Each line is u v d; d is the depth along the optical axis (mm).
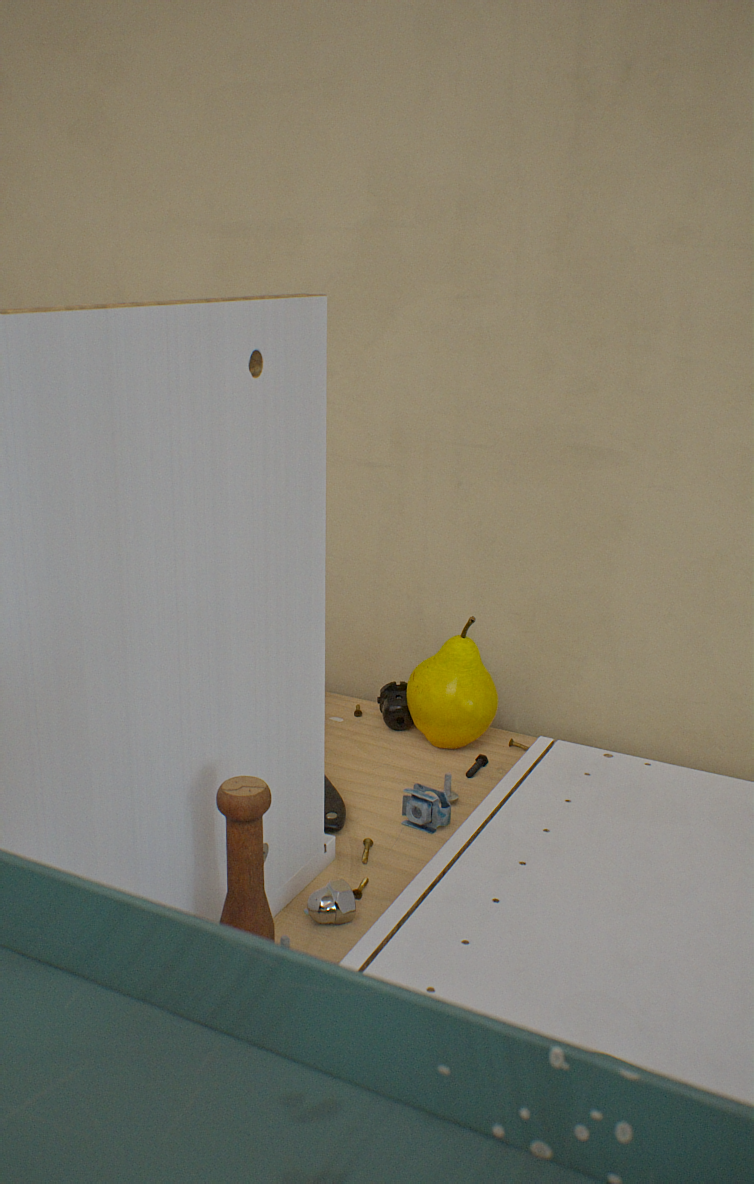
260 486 610
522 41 841
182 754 581
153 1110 210
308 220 962
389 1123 208
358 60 904
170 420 529
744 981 620
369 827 814
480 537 964
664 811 808
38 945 251
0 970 250
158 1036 230
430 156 897
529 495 933
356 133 921
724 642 889
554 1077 194
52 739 488
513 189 873
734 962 637
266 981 221
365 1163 199
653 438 873
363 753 933
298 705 688
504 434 929
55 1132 204
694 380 847
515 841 763
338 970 212
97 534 494
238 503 593
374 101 907
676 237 827
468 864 733
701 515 871
